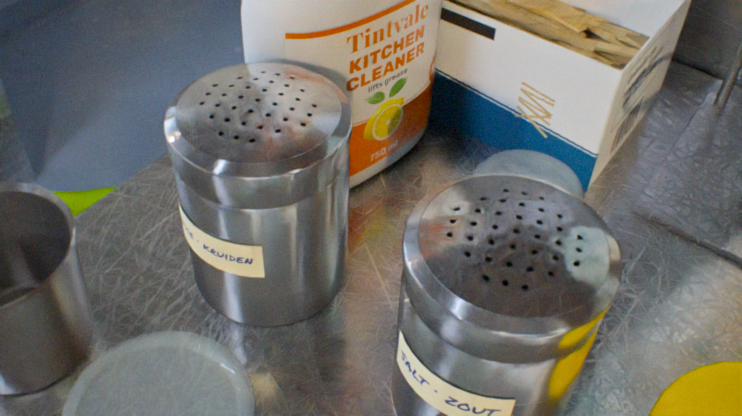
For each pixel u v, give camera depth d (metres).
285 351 0.319
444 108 0.427
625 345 0.329
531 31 0.424
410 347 0.260
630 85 0.375
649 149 0.427
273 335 0.325
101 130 1.810
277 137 0.273
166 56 2.042
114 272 0.345
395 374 0.288
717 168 0.411
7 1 2.025
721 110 0.450
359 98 0.350
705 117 0.444
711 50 0.480
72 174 1.696
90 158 1.737
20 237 0.315
